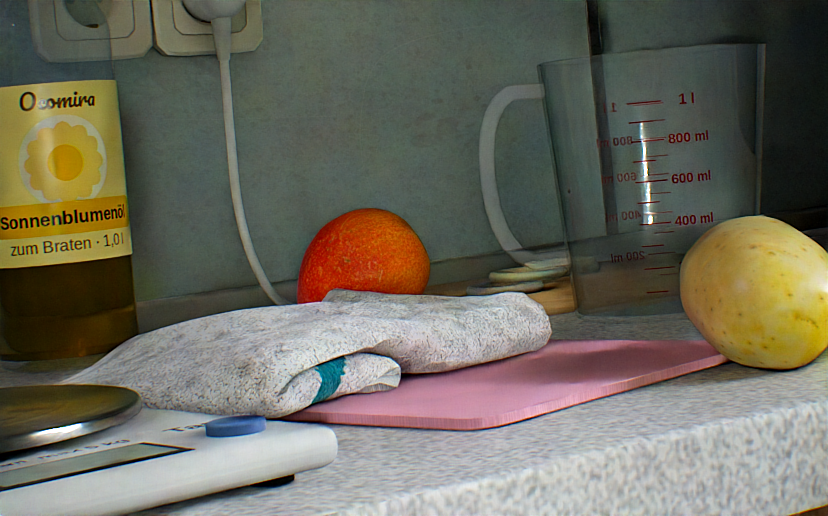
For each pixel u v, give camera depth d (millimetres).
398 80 1293
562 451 603
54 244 988
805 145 1524
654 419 650
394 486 569
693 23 1459
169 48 1177
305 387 717
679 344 821
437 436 657
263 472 571
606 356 803
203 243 1198
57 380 953
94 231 998
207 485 557
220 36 1177
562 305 1052
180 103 1194
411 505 557
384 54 1288
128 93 1173
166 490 547
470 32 1332
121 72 1171
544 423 664
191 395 720
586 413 678
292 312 799
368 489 568
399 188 1289
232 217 1211
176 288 1185
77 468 548
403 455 624
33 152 988
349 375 738
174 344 790
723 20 1478
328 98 1259
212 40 1195
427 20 1311
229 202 1211
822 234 1485
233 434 585
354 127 1270
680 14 1452
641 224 957
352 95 1271
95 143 1003
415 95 1301
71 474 540
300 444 581
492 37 1343
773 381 714
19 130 989
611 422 652
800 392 680
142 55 1167
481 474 576
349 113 1268
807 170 1524
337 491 569
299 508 548
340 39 1268
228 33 1180
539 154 1362
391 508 553
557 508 589
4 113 991
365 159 1274
